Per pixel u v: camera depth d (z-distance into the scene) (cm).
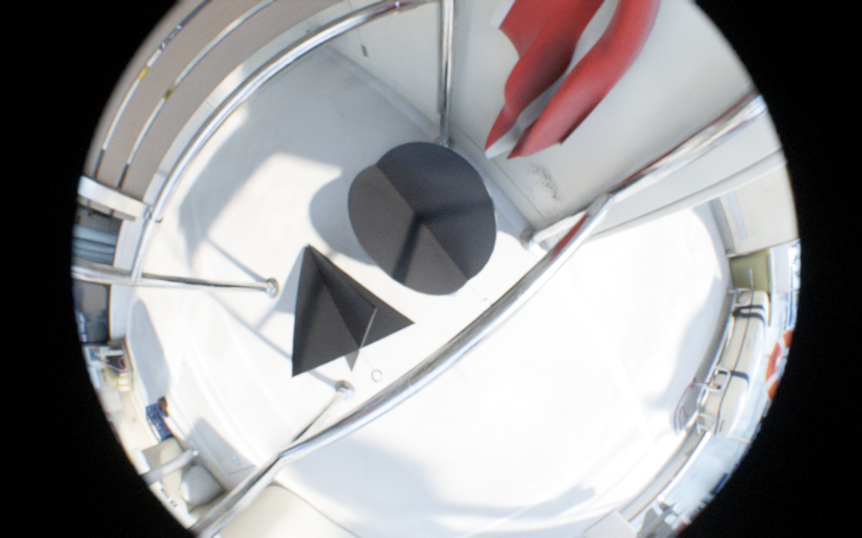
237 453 44.4
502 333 51.4
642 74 10.2
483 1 16.3
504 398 49.3
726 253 52.4
